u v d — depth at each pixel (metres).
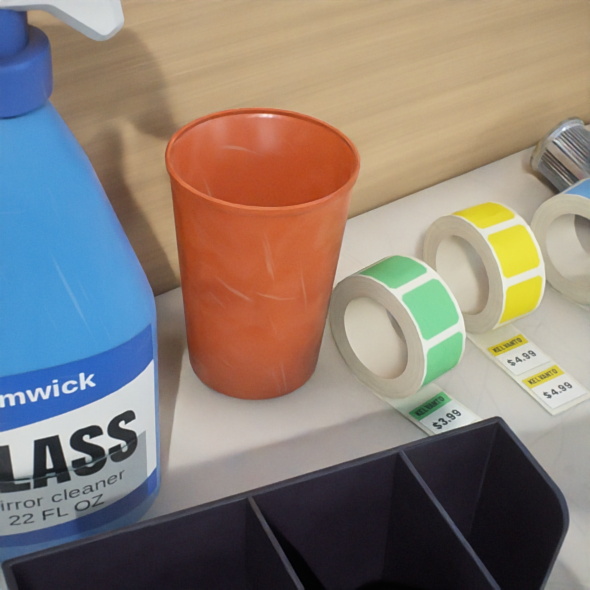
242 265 0.462
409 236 0.627
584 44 0.694
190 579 0.334
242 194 0.522
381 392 0.523
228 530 0.329
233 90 0.537
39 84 0.332
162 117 0.519
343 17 0.555
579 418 0.522
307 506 0.337
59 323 0.370
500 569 0.366
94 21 0.327
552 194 0.669
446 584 0.329
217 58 0.520
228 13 0.510
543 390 0.533
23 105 0.330
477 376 0.541
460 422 0.514
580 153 0.644
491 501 0.365
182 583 0.333
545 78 0.687
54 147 0.346
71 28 0.463
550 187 0.675
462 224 0.538
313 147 0.502
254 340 0.491
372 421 0.514
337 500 0.342
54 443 0.398
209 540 0.328
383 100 0.607
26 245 0.351
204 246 0.464
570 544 0.463
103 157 0.511
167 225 0.558
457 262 0.573
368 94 0.597
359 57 0.578
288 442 0.501
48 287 0.362
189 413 0.511
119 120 0.505
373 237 0.624
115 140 0.510
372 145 0.621
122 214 0.536
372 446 0.501
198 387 0.525
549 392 0.532
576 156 0.640
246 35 0.523
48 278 0.361
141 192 0.536
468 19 0.614
